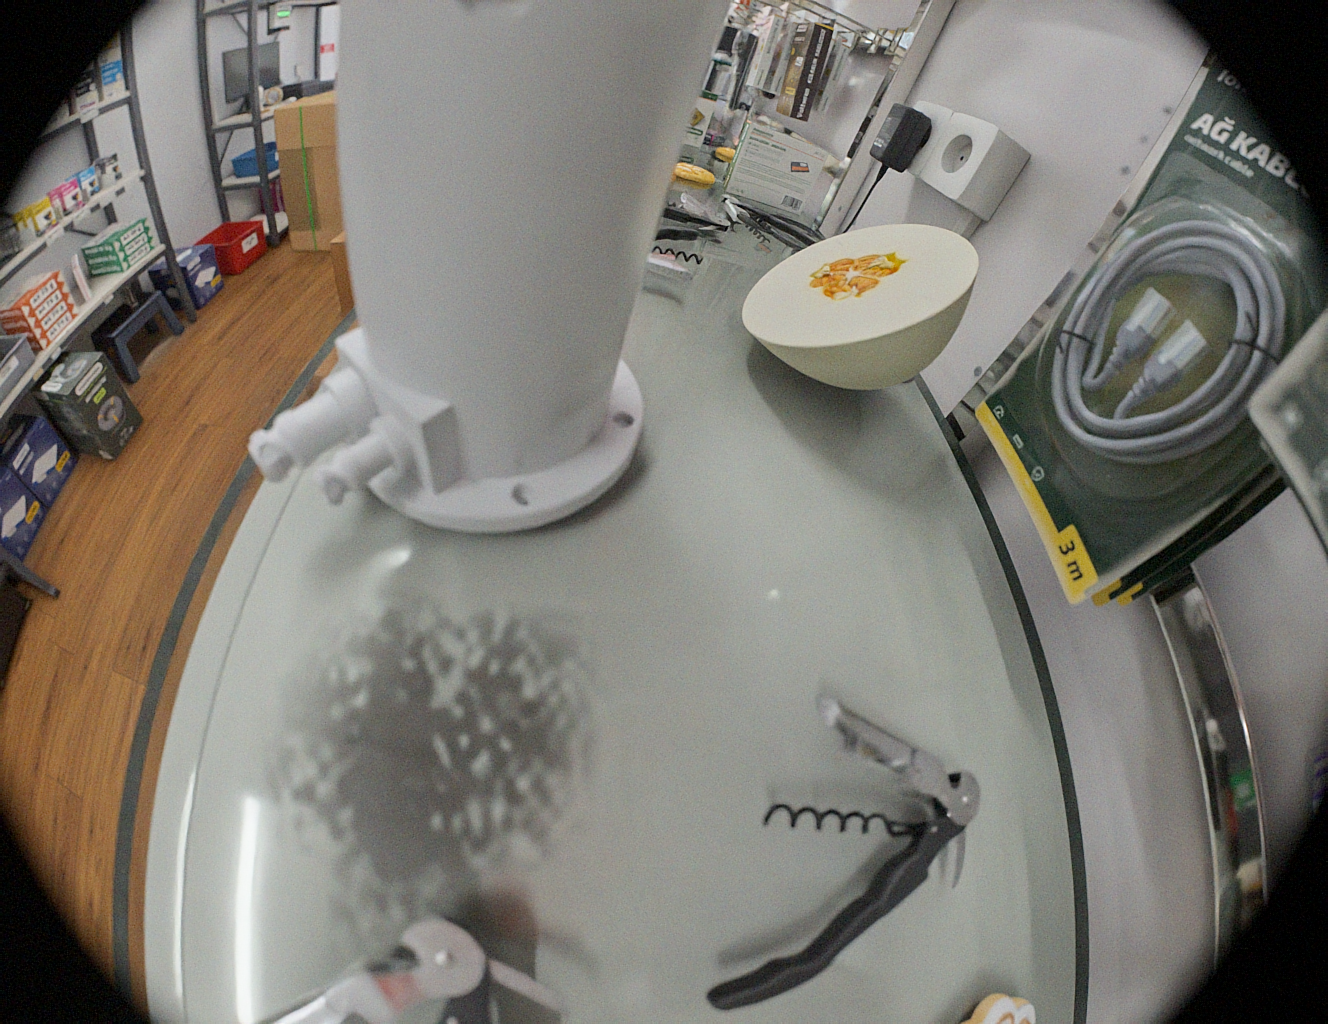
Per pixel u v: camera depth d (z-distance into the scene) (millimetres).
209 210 1391
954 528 238
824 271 243
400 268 84
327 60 1638
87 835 349
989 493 284
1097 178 166
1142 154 125
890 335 179
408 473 139
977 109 260
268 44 1018
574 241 89
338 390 116
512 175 70
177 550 866
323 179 1500
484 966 69
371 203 73
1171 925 67
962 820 117
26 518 565
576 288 101
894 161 317
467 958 69
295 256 1748
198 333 1296
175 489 949
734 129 1134
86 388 692
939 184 285
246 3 624
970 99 265
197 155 1110
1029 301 246
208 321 1348
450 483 141
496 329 100
